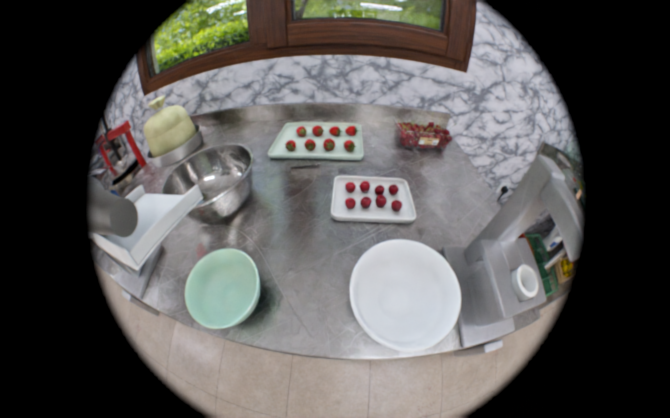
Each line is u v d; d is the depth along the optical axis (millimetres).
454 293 200
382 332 198
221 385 659
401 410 604
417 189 405
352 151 501
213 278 243
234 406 578
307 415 604
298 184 415
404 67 521
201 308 202
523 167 730
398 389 697
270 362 803
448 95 566
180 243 303
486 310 213
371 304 231
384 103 622
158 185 424
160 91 554
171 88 556
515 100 507
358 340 213
